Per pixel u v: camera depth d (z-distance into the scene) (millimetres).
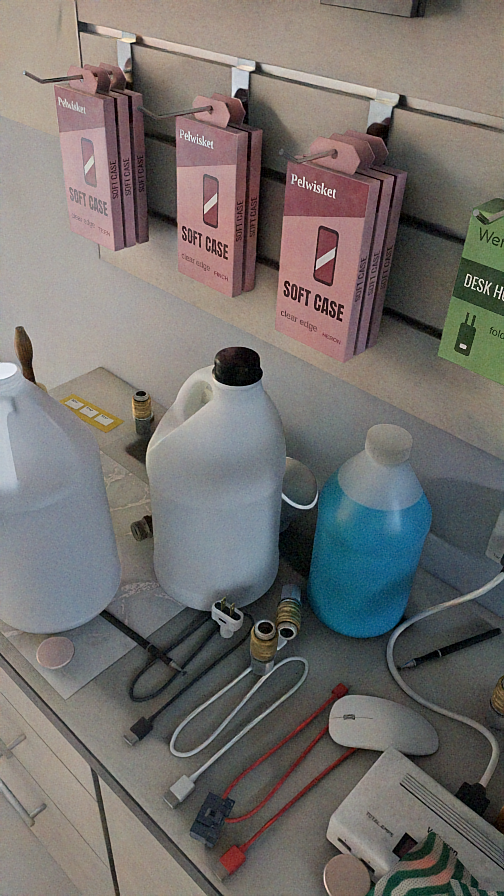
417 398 766
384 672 775
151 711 725
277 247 810
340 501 713
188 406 769
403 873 576
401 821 610
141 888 934
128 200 883
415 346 738
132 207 893
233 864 608
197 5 738
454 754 704
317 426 925
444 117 617
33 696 745
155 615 819
